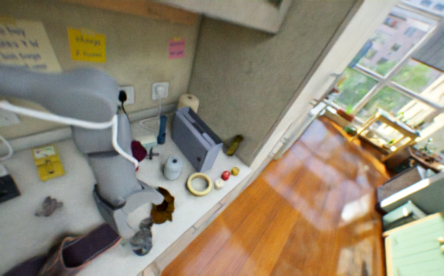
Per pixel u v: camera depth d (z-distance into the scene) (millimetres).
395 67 3448
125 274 427
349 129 3884
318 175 2408
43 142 586
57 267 349
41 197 482
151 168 665
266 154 1076
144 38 616
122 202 315
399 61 3405
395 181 2389
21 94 196
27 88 195
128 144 295
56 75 210
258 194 1808
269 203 1772
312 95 823
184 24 692
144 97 780
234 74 721
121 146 281
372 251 1773
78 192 522
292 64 562
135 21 562
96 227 475
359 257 1668
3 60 415
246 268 1271
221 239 1359
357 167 2955
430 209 1924
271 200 1809
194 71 872
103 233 460
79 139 253
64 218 466
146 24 591
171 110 952
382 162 3455
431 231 1524
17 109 185
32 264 383
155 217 534
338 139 3543
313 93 803
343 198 2230
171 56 743
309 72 540
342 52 649
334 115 4187
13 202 454
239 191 1427
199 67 840
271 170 2151
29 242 411
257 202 1730
